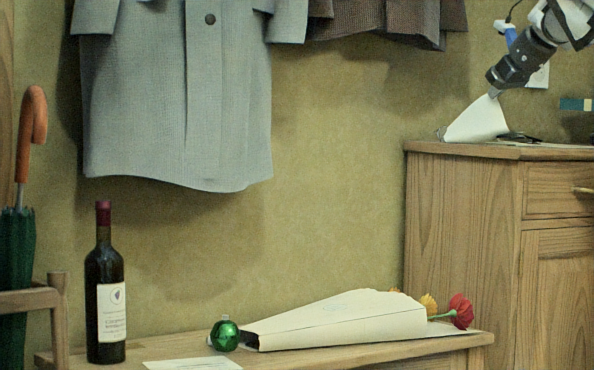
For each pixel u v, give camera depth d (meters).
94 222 2.107
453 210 2.519
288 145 2.392
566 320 2.577
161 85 1.987
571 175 2.480
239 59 2.055
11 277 1.708
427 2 2.374
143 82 1.962
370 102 2.525
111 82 1.926
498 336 2.469
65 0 1.962
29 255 1.722
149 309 2.234
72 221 2.074
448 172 2.513
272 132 2.356
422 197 2.588
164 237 2.225
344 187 2.524
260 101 2.158
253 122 2.158
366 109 2.521
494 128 2.461
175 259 2.254
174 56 1.980
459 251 2.523
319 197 2.480
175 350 2.106
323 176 2.476
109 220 1.933
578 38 2.077
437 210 2.557
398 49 2.550
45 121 1.558
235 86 2.065
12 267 1.702
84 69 1.967
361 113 2.514
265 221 2.392
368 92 2.515
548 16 2.069
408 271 2.660
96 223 1.930
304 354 2.111
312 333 2.148
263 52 2.158
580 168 2.497
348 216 2.550
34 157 1.990
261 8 2.081
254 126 2.161
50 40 1.960
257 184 2.357
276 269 2.438
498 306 2.457
